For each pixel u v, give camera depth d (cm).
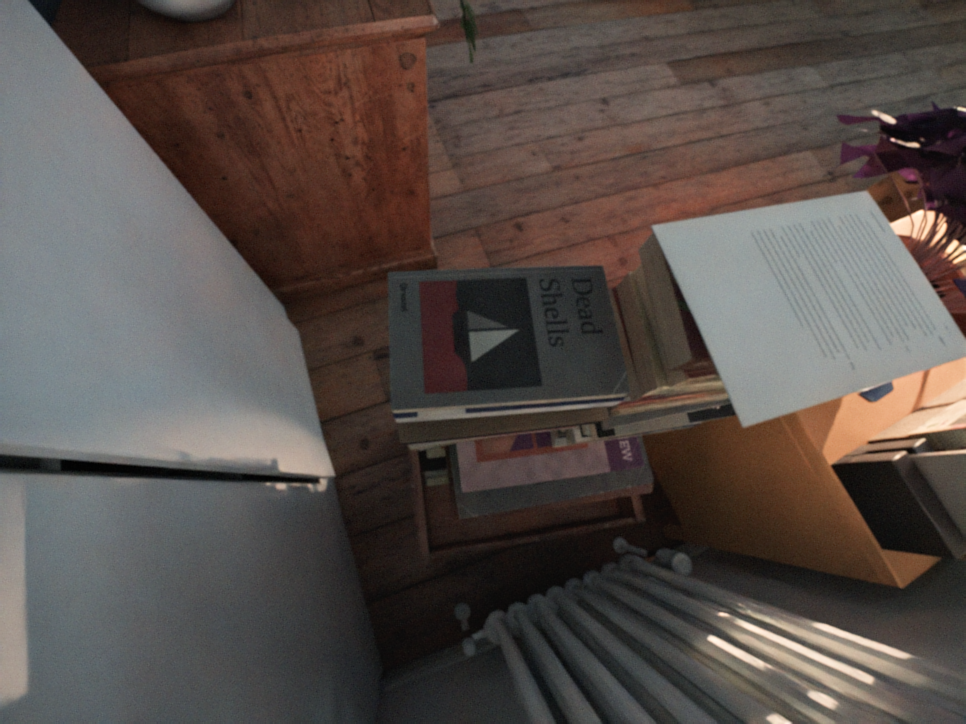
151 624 30.5
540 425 34.5
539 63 165.9
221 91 60.5
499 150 147.9
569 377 28.9
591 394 28.5
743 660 39.7
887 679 42.3
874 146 44.6
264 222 90.5
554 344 29.6
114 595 28.0
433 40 166.9
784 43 184.0
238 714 36.9
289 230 95.5
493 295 30.6
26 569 22.5
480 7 176.7
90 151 39.4
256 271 106.6
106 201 39.4
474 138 149.2
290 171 79.3
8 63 31.1
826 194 152.4
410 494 107.2
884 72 182.9
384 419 113.3
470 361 28.8
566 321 30.3
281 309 103.9
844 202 29.1
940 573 55.4
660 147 154.0
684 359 27.6
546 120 154.7
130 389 33.3
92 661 24.6
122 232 40.5
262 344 76.5
